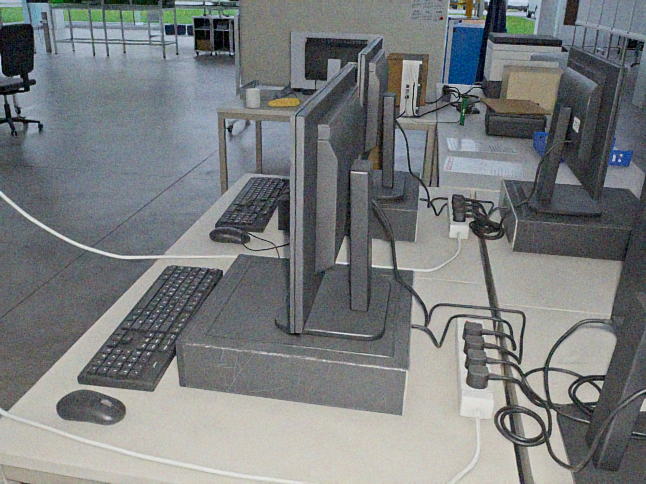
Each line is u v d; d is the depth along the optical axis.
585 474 0.827
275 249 1.538
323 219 0.842
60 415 0.906
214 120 6.380
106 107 6.923
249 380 0.969
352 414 0.955
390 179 1.679
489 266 1.499
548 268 1.470
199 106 7.076
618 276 1.437
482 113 3.266
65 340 2.449
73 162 4.824
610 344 1.158
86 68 9.948
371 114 1.481
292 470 0.841
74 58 11.197
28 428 0.903
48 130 5.827
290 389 0.962
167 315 1.177
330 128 0.806
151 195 4.123
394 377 0.918
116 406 0.921
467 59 6.583
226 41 12.372
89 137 5.595
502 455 0.876
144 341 1.089
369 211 0.983
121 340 1.091
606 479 0.818
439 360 1.098
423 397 0.998
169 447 0.876
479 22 8.357
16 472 0.872
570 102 1.544
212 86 8.442
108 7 11.349
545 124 2.695
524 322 1.216
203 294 1.271
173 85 8.461
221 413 0.949
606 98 1.337
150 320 1.157
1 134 5.648
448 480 0.829
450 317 1.229
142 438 0.892
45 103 7.091
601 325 1.224
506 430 0.918
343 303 1.072
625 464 0.845
